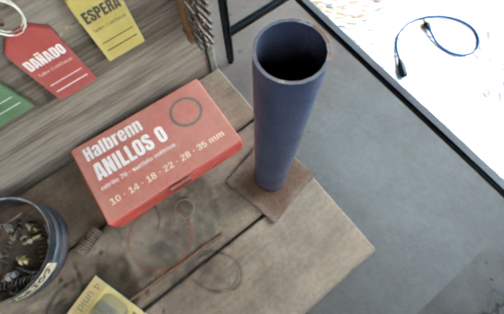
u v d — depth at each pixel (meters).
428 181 1.307
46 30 0.245
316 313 1.148
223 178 0.395
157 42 0.340
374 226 1.249
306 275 0.355
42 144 0.351
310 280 0.353
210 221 0.377
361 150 1.359
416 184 1.304
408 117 1.408
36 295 0.353
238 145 0.385
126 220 0.366
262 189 0.383
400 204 1.277
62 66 0.279
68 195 0.391
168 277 0.357
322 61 0.156
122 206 0.351
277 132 0.196
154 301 0.368
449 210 1.265
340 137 1.382
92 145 0.377
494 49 0.642
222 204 0.384
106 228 0.377
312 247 0.365
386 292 1.167
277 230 0.372
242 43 1.563
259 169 0.307
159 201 0.381
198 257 0.363
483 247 1.215
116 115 0.393
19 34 0.234
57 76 0.284
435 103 0.603
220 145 0.374
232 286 0.352
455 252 1.211
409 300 1.157
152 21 0.314
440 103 0.603
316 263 0.359
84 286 0.355
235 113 0.426
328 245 0.365
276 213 0.373
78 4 0.245
